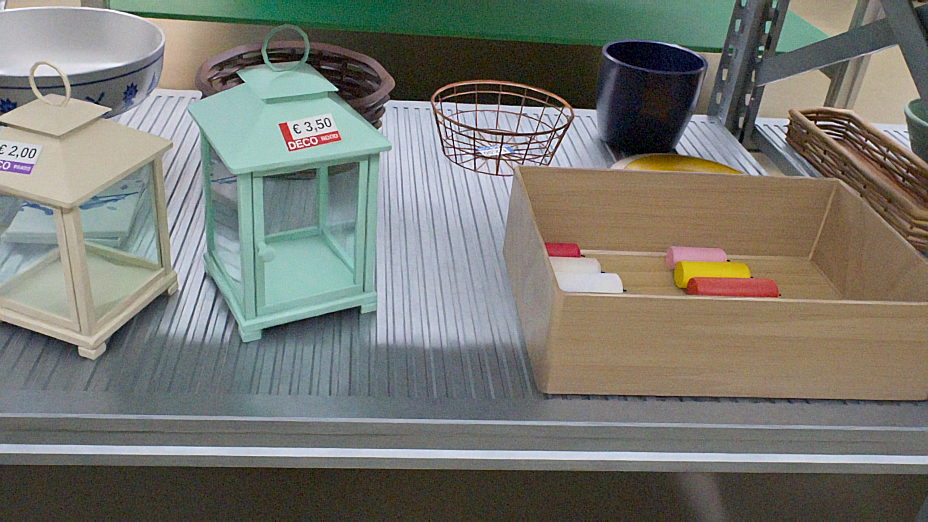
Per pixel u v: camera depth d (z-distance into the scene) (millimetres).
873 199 886
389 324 673
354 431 578
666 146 990
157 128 961
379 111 888
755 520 922
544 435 590
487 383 619
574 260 723
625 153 997
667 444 606
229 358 619
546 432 588
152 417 562
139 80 855
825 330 593
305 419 571
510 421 583
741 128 1145
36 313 610
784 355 602
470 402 596
